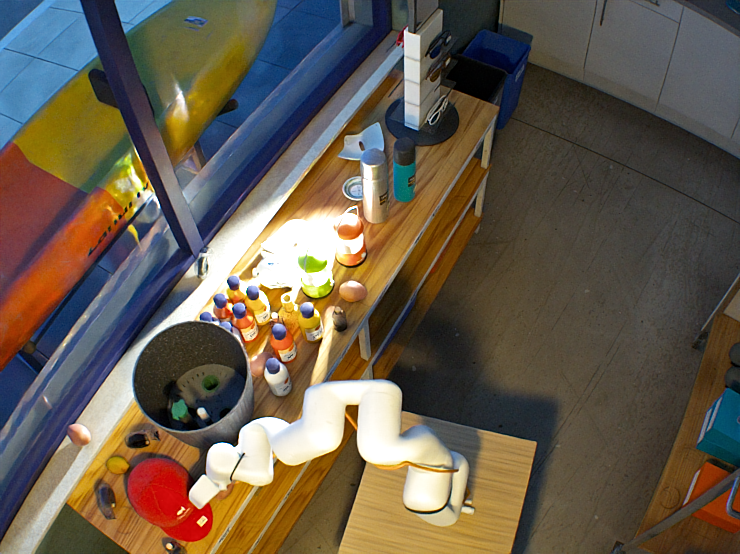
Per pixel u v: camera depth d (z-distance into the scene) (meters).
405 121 2.298
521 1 3.233
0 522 1.569
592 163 3.225
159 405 1.730
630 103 3.447
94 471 1.753
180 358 1.778
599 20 3.054
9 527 1.591
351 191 2.202
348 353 2.272
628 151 3.264
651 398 2.584
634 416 2.551
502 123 3.307
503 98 3.146
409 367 2.715
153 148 1.619
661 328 2.745
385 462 1.284
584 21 3.115
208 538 1.656
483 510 1.747
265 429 1.450
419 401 2.639
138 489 1.628
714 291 2.823
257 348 1.938
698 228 3.006
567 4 3.087
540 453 2.502
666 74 3.091
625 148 3.275
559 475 2.451
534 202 3.110
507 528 1.716
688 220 3.032
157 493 1.616
